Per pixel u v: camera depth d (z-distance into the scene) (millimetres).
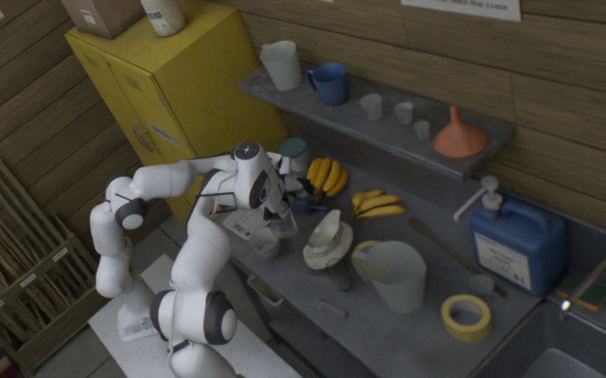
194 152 2306
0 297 3026
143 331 2194
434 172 1784
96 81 2897
